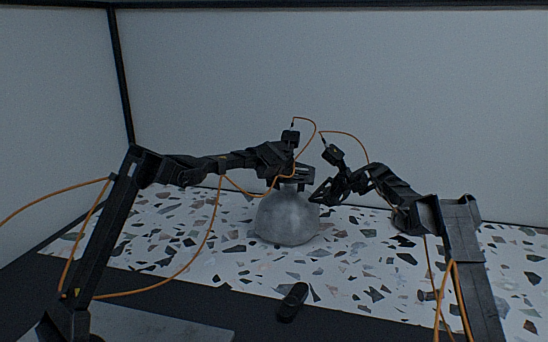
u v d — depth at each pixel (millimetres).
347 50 1060
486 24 947
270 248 1005
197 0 1177
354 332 736
